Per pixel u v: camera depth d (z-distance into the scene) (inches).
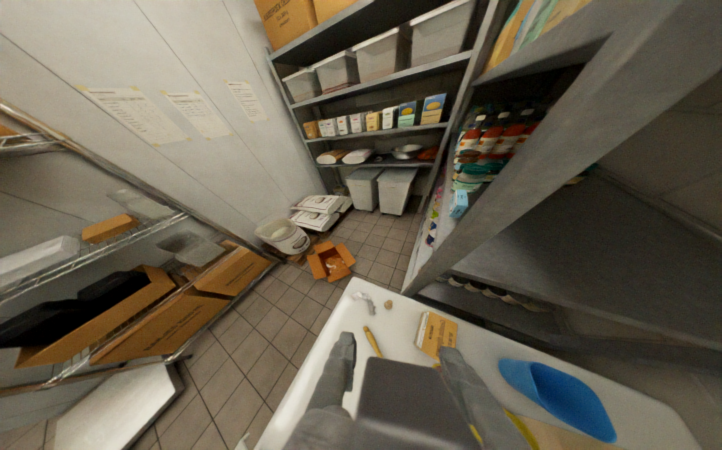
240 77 42.36
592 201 15.13
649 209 13.24
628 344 11.44
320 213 65.67
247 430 26.86
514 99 34.55
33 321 22.02
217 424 28.02
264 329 40.07
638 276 9.38
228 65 39.51
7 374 26.66
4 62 20.36
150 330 29.80
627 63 2.60
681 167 13.17
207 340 40.21
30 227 24.76
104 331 25.69
